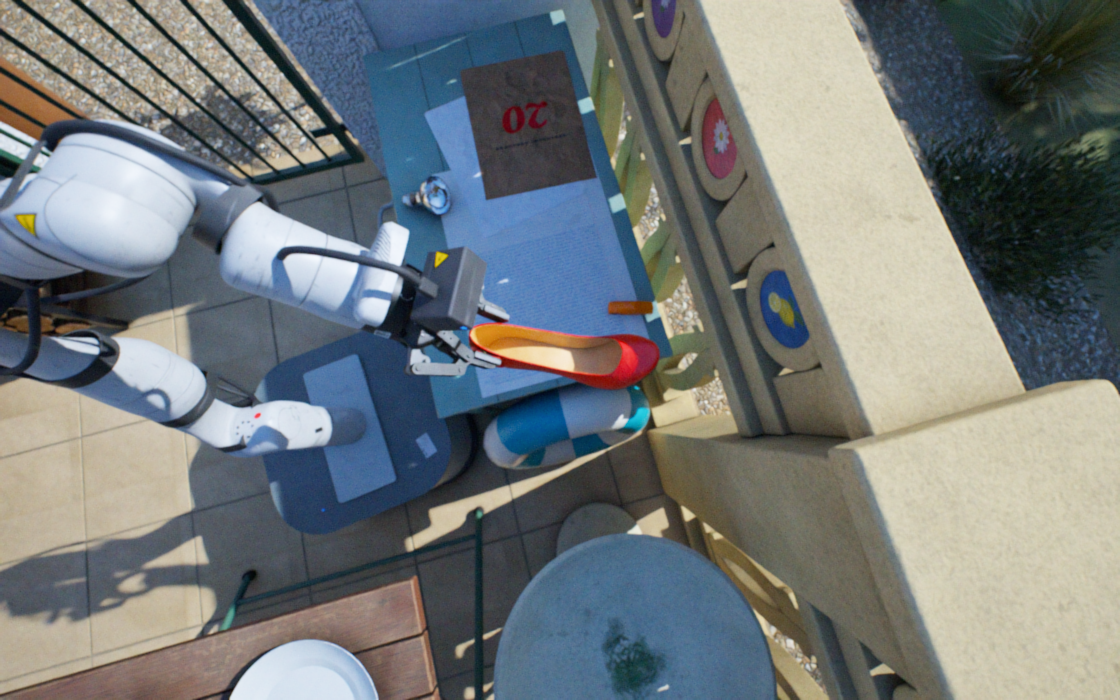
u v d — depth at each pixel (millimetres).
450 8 970
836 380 383
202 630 1213
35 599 1228
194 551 1252
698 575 644
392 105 927
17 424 1325
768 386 579
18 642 1207
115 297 1403
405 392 1038
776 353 550
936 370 370
